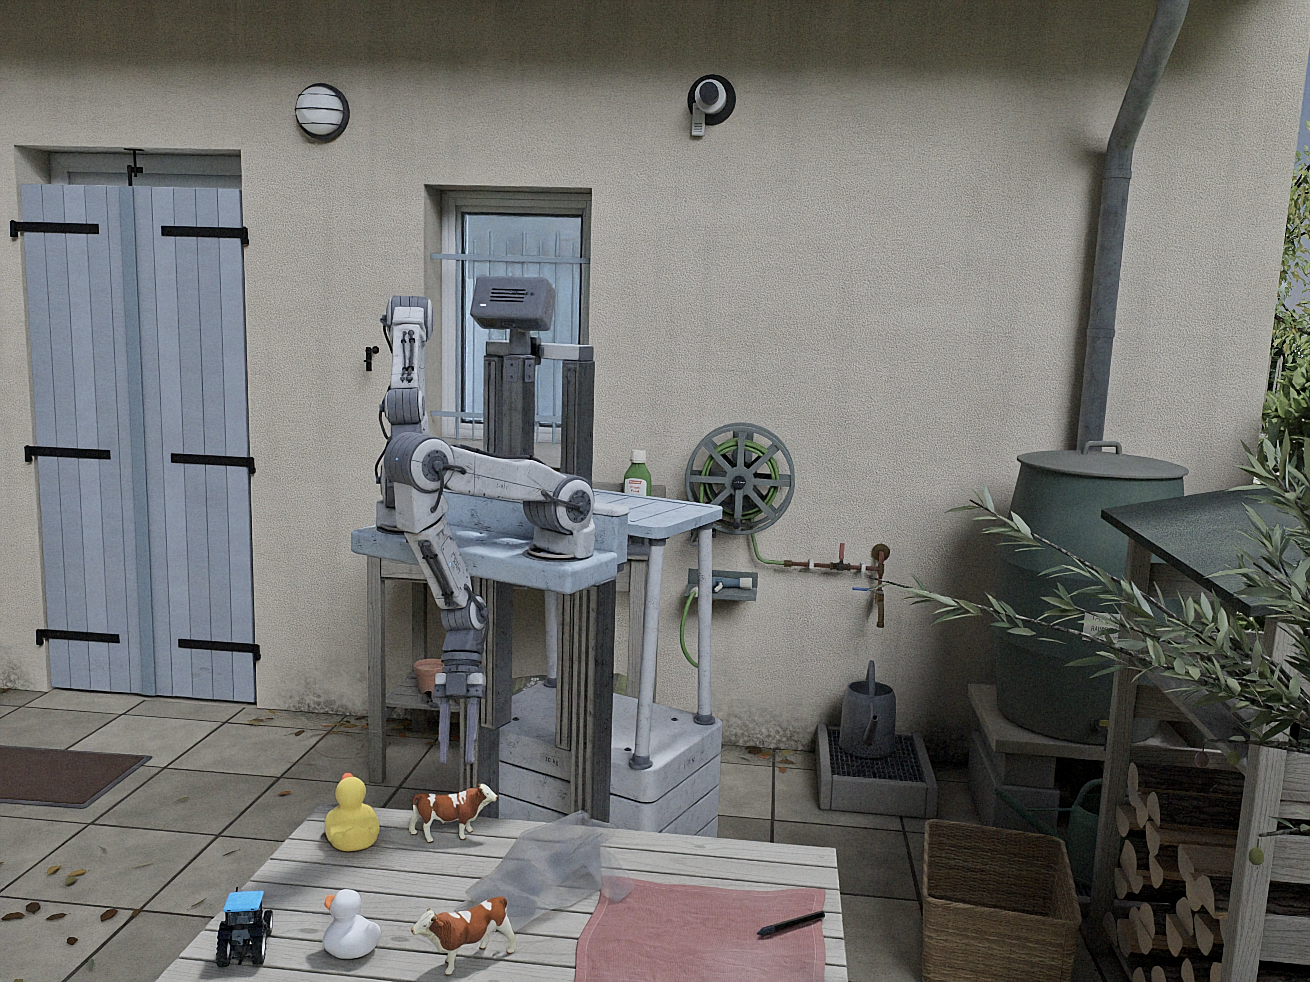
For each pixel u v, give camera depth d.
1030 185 3.628
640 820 2.387
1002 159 3.626
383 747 3.662
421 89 3.822
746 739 4.059
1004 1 3.548
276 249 3.978
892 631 3.926
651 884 1.709
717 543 3.953
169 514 4.201
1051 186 3.621
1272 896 2.088
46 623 4.357
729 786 3.727
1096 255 3.576
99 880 3.023
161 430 4.152
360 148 3.881
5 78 3.999
